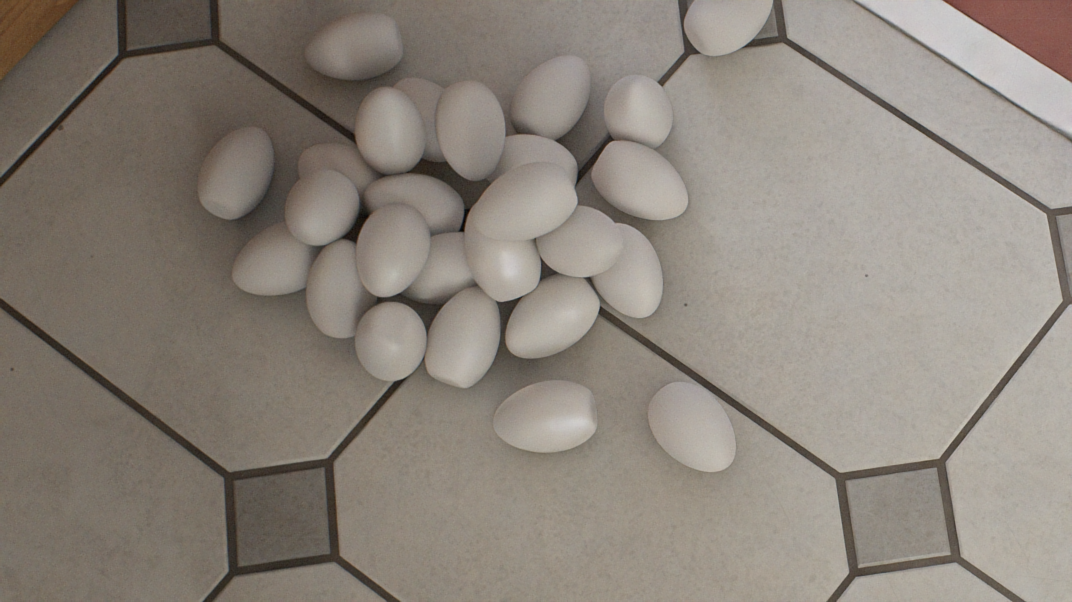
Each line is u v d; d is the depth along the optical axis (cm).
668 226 175.2
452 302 168.4
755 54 180.3
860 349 171.8
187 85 179.3
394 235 165.7
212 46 180.5
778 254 174.4
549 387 166.1
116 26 181.2
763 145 177.6
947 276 173.8
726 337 172.1
